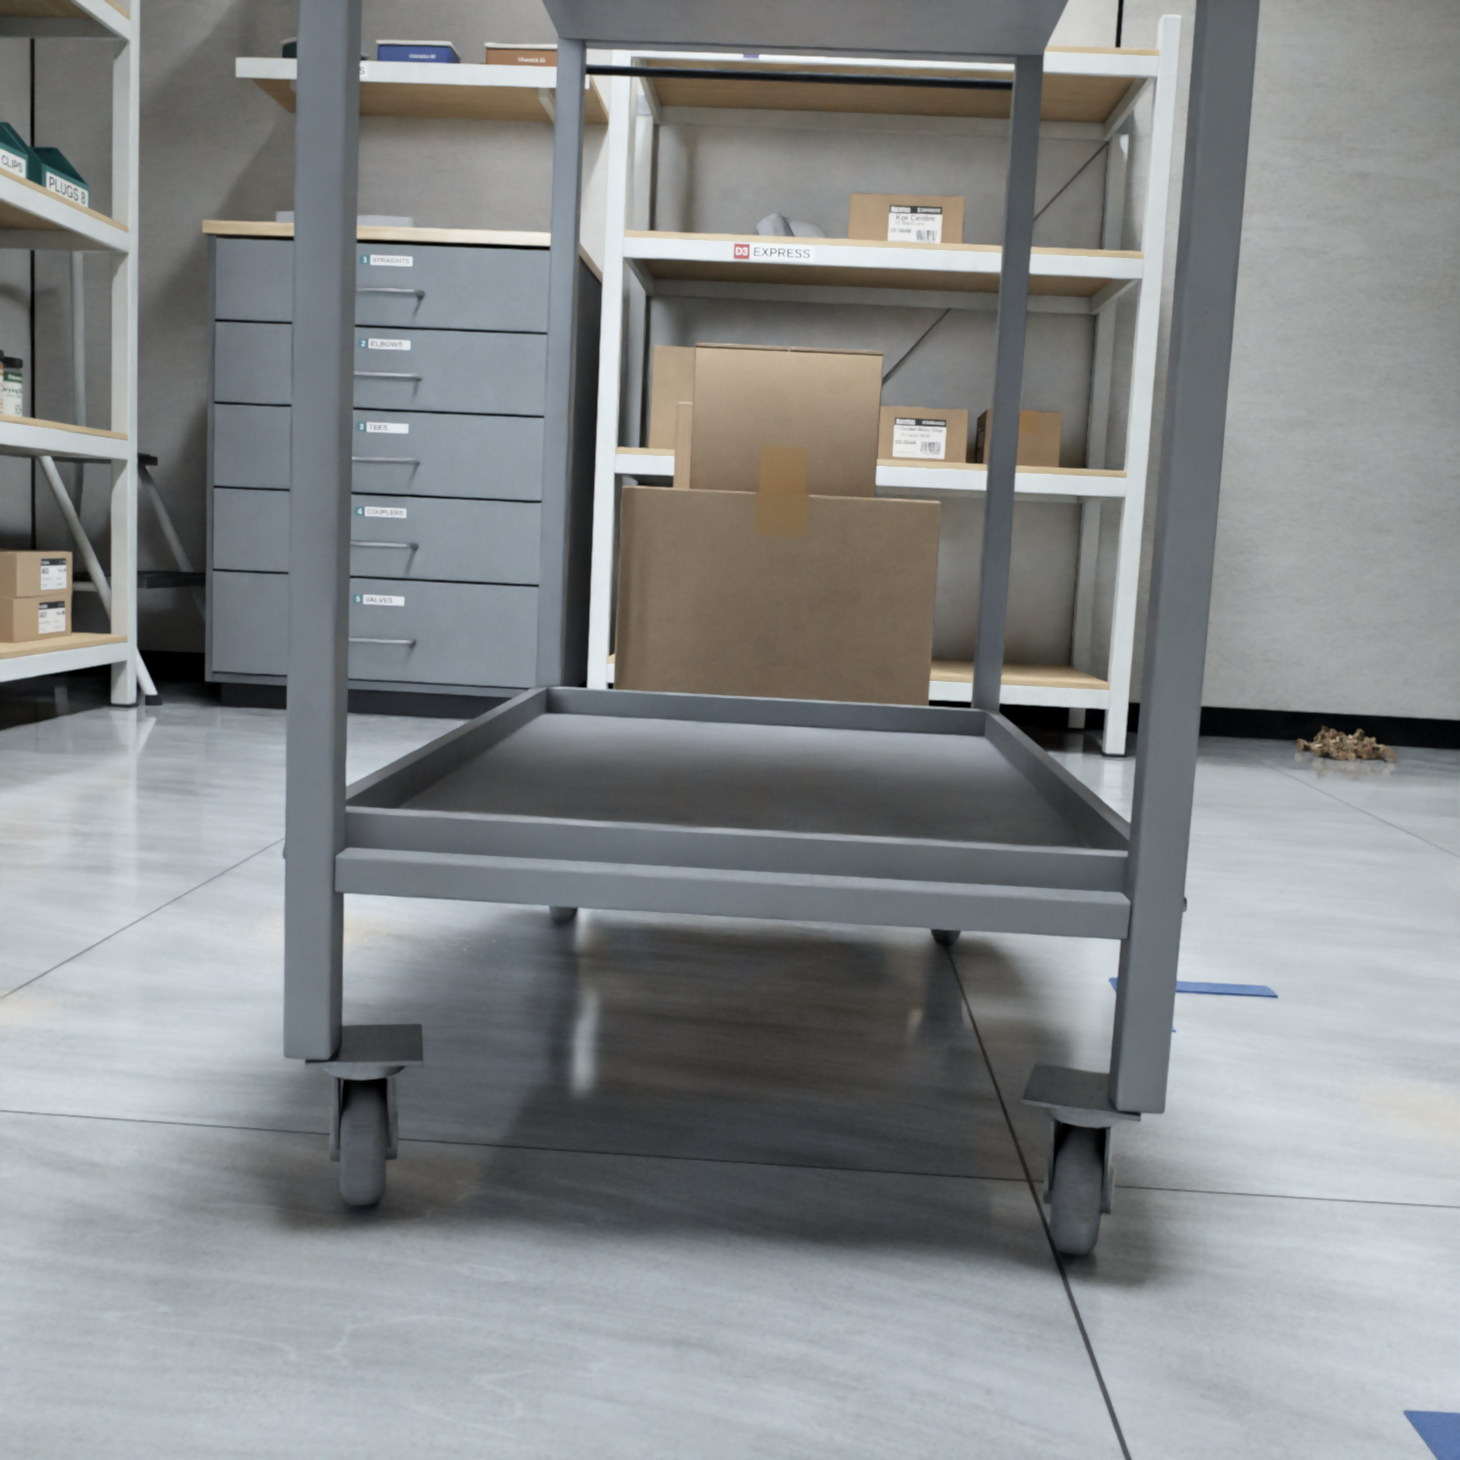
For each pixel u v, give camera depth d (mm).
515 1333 702
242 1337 686
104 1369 654
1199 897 1698
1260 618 3285
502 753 1174
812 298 3221
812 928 1477
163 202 3290
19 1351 665
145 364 3335
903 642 1611
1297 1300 770
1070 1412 659
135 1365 659
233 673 2961
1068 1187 779
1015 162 1383
